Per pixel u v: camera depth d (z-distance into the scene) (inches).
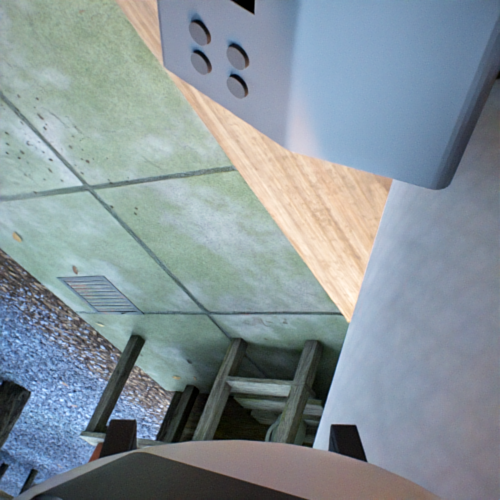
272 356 99.62
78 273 98.14
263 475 3.08
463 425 5.96
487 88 6.21
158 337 107.36
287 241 74.92
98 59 61.66
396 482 3.34
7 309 118.77
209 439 91.23
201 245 81.31
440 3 5.61
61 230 89.47
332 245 12.43
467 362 6.30
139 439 95.00
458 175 7.88
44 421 173.26
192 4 7.06
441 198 7.85
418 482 5.87
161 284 92.68
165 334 105.57
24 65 65.59
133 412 144.19
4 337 131.17
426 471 5.88
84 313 109.23
